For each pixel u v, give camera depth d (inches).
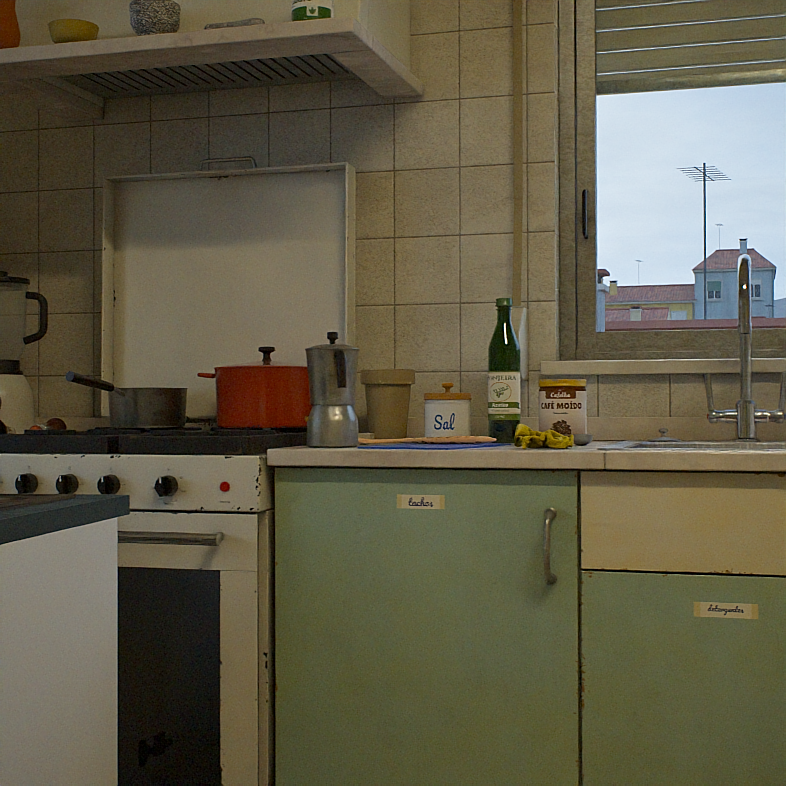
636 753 81.21
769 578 79.04
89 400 118.69
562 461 81.91
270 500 89.21
